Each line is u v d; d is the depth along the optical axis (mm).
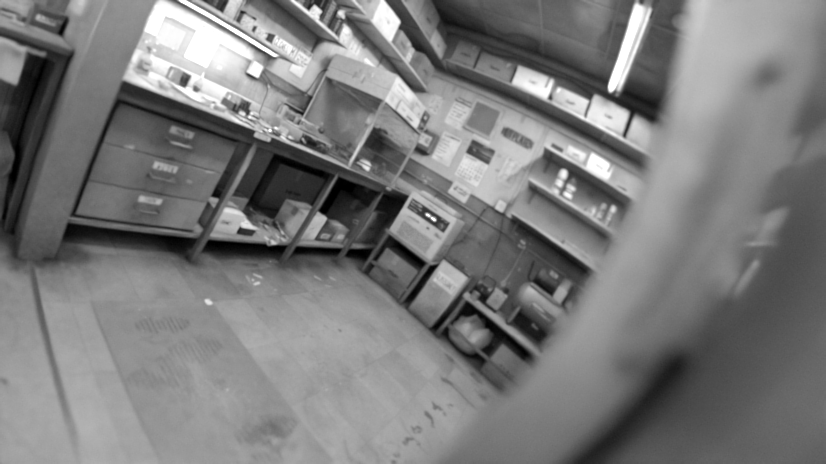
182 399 985
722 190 90
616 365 135
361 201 3097
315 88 2611
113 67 1126
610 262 168
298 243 2349
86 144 1203
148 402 923
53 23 1364
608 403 128
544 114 2176
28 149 1234
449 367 1803
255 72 2224
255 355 1341
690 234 109
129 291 1393
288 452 906
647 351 103
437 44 2831
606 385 136
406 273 2598
